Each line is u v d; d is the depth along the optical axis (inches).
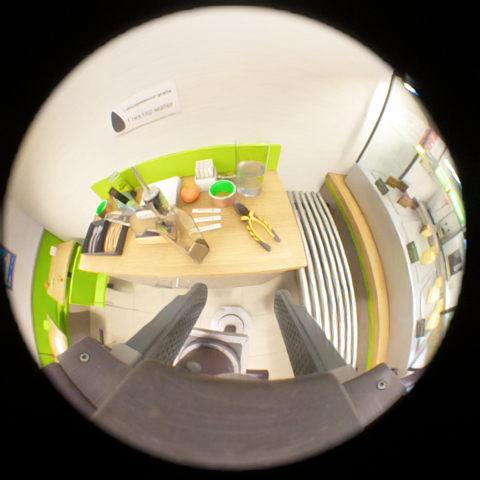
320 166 20.37
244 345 8.57
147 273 14.22
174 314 2.63
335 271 17.18
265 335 38.80
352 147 14.88
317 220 21.50
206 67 6.62
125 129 11.21
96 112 6.49
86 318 35.65
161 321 2.30
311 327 2.29
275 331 39.15
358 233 15.73
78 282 19.00
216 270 14.21
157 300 45.10
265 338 38.30
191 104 11.00
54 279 18.87
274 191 18.70
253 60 5.89
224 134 15.71
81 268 14.45
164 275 14.17
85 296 20.58
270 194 18.45
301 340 2.05
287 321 2.99
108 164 15.42
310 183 24.74
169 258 14.98
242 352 8.30
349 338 12.21
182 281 24.81
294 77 7.28
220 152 17.72
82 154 10.93
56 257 22.93
